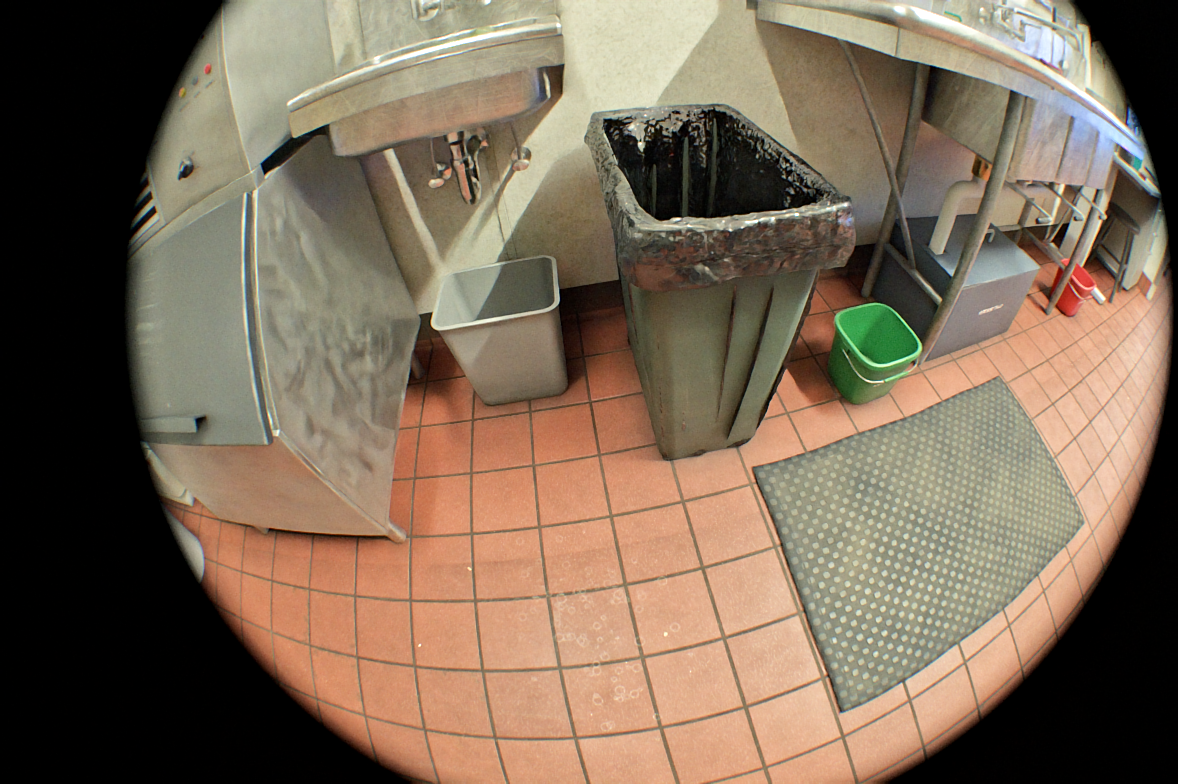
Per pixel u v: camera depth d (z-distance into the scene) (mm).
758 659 604
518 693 551
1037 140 631
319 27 527
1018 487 762
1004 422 919
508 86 529
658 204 1026
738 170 865
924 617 593
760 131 768
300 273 545
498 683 562
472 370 965
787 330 710
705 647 633
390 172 884
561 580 744
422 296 1134
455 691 532
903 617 607
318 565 685
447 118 535
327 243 642
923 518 769
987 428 916
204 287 378
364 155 544
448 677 554
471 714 497
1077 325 1183
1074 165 704
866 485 857
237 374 387
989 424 924
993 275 966
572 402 1086
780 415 1033
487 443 991
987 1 753
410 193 934
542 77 553
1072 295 1166
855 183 1198
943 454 884
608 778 414
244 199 395
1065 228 1645
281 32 402
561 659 616
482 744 445
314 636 537
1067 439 826
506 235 1076
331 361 615
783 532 798
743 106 981
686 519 845
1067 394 948
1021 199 1405
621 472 935
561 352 1008
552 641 644
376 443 720
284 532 726
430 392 1109
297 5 423
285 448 438
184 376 363
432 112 522
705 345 687
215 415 375
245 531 686
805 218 523
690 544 801
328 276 639
